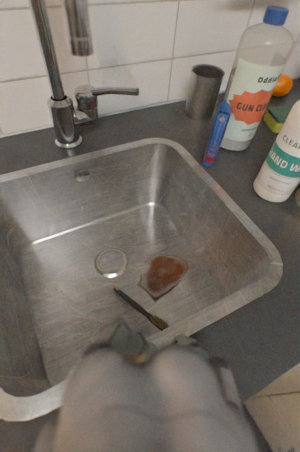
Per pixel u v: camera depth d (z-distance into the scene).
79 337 0.459
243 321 0.319
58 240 0.582
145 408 0.113
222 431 0.111
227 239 0.462
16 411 0.248
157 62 0.556
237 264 0.458
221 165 0.504
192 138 0.554
